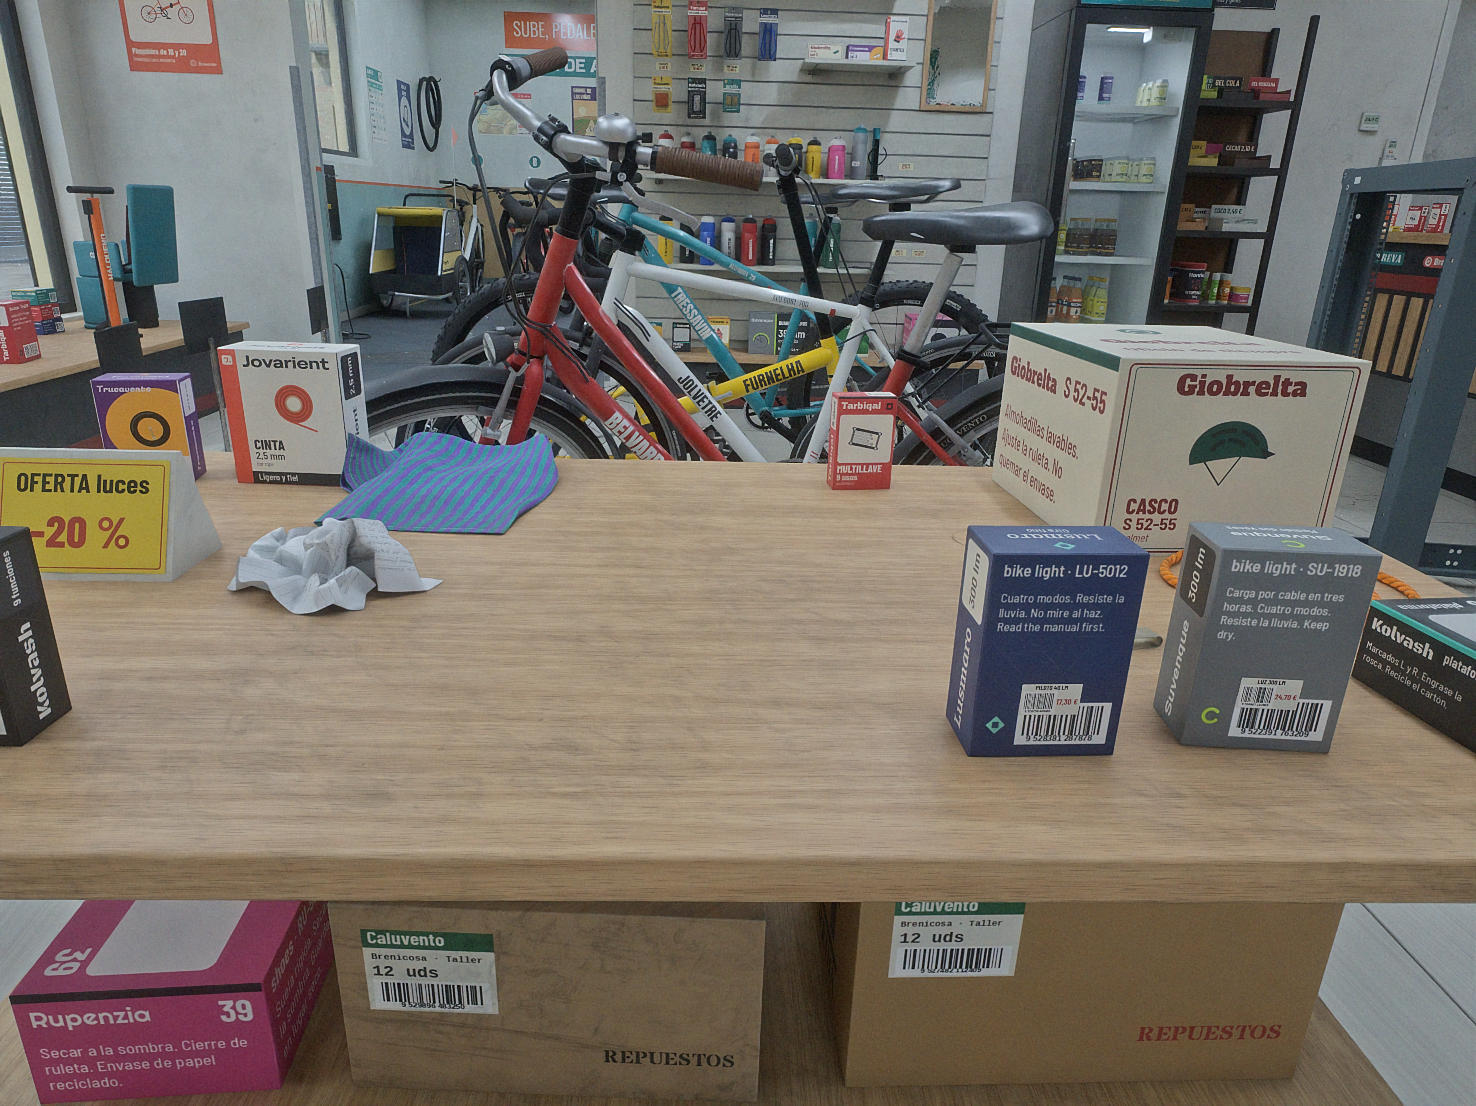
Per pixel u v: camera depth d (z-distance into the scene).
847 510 1.038
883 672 0.672
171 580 0.792
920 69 4.492
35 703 0.560
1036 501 1.040
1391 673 0.651
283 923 0.870
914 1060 0.855
